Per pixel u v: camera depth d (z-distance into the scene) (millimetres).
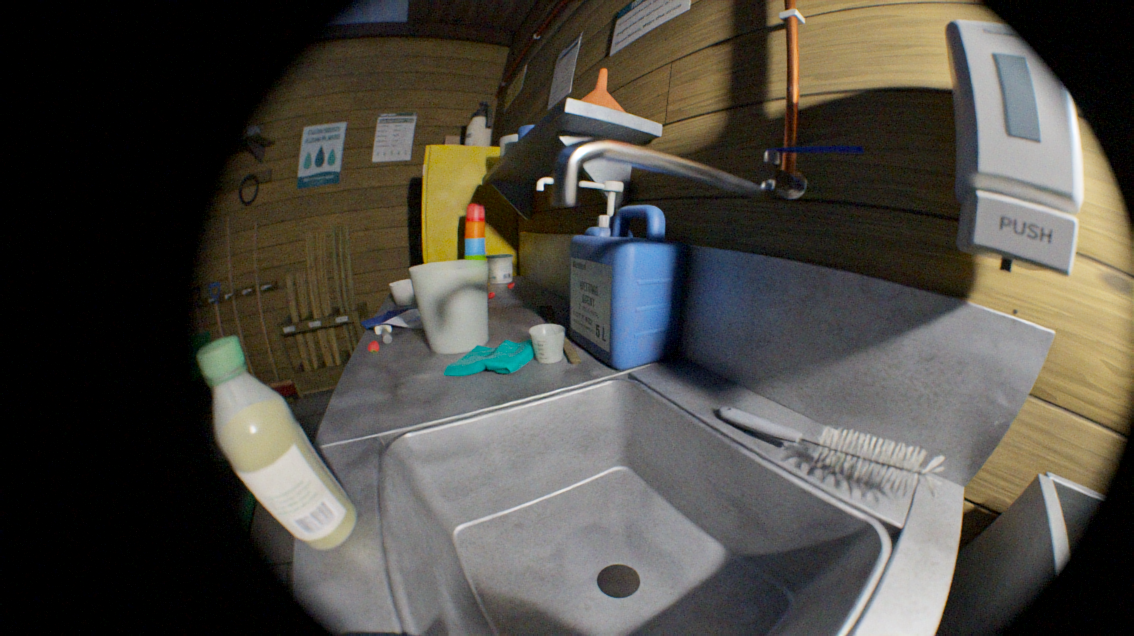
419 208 1609
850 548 205
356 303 1474
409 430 261
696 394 418
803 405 371
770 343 398
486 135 1077
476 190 1064
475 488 328
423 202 929
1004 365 176
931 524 170
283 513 62
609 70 564
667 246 433
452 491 304
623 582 287
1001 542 115
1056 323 133
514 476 370
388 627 59
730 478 324
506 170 763
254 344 862
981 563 121
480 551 289
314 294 1160
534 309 762
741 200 404
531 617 210
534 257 1070
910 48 155
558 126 420
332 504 105
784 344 381
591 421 438
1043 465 133
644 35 447
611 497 443
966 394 210
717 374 484
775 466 280
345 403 260
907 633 76
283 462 75
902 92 193
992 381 187
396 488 195
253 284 794
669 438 401
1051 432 132
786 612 235
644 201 564
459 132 1560
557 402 385
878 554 159
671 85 438
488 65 1406
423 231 976
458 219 1061
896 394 274
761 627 217
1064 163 59
